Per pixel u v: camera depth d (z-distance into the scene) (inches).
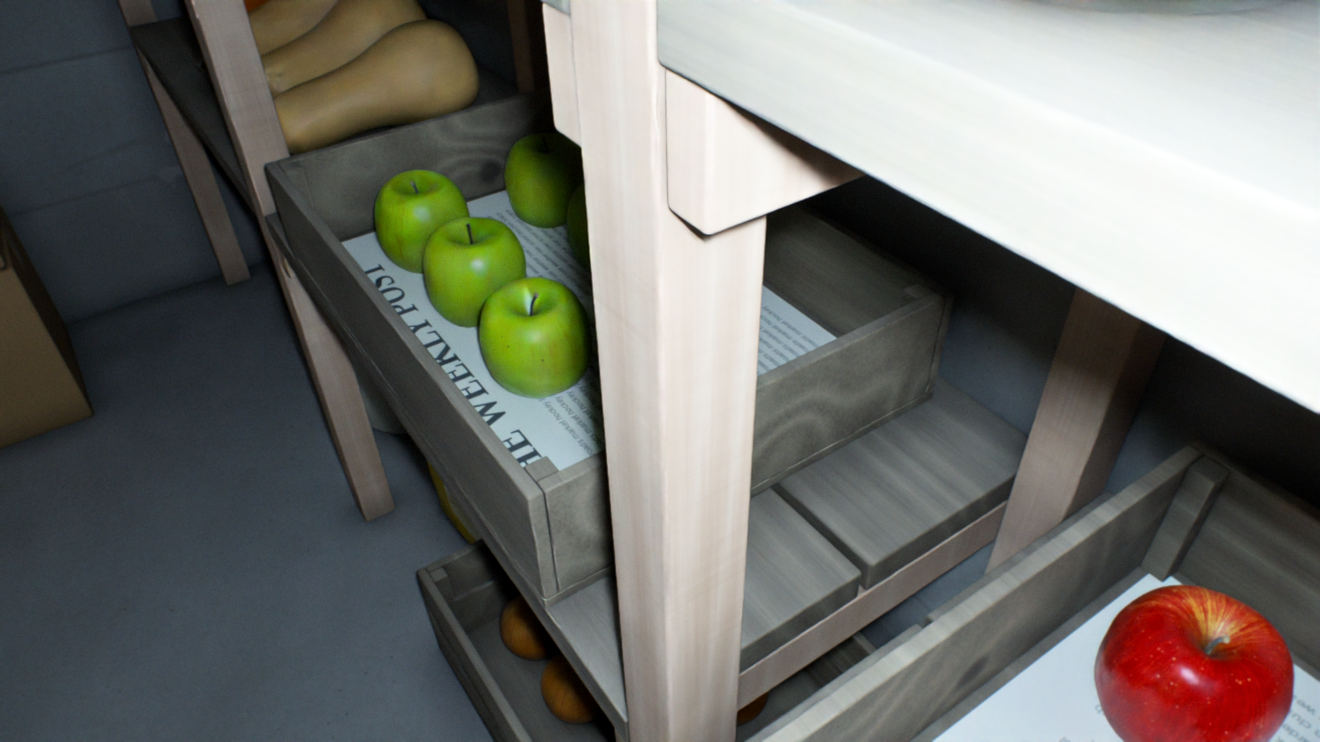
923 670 15.20
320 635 38.81
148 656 38.16
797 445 22.02
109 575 41.45
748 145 8.41
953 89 5.58
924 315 22.25
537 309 23.98
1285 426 17.97
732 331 10.87
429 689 36.76
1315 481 17.88
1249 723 14.92
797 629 19.92
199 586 40.89
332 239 24.96
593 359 25.73
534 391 23.87
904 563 21.40
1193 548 19.20
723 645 14.94
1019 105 5.26
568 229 28.56
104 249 55.50
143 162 54.23
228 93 30.29
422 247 28.29
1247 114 5.01
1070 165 5.11
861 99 6.25
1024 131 5.28
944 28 6.12
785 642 19.92
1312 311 4.34
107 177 53.55
